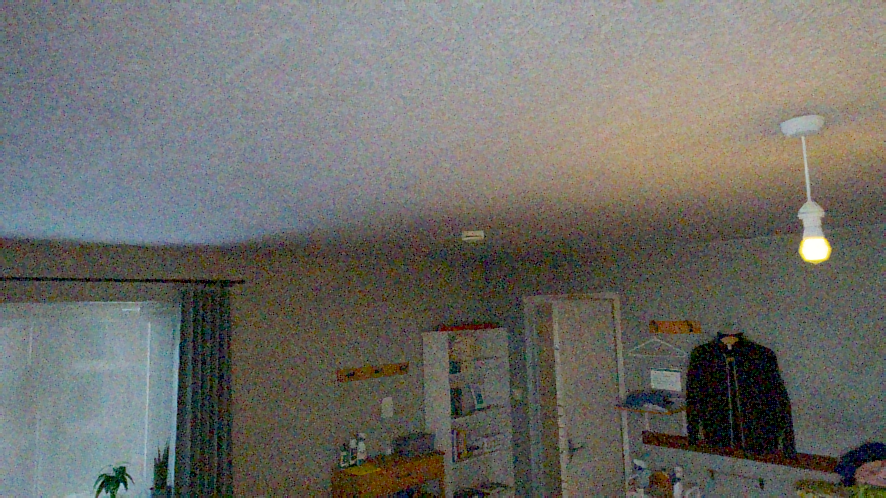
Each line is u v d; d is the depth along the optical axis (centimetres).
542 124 126.3
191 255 339.3
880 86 111.3
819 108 122.5
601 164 163.5
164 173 158.3
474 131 129.6
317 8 75.9
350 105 111.2
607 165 164.9
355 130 126.3
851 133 141.8
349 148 139.8
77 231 253.2
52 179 161.5
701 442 378.7
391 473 389.7
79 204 196.2
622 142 142.3
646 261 414.1
